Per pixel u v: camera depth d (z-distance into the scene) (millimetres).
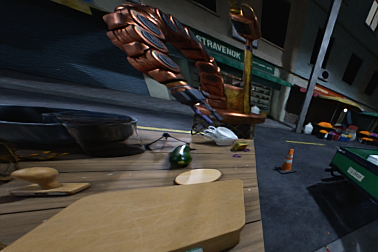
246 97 895
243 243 220
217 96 809
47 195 216
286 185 1392
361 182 1045
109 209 160
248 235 235
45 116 328
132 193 188
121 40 306
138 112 2519
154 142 448
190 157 386
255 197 331
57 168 270
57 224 134
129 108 2622
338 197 1419
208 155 477
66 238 126
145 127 1926
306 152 2735
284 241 806
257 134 3165
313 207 1167
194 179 329
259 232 246
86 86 3150
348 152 1187
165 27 388
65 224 136
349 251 849
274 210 1022
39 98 1984
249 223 259
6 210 185
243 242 222
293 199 1203
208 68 629
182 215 175
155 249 134
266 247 747
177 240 147
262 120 1118
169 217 168
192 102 416
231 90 949
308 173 1803
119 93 3317
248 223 261
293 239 833
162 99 4031
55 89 2288
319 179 1713
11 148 246
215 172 378
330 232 954
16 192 200
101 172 288
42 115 327
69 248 120
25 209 191
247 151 602
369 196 965
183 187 222
